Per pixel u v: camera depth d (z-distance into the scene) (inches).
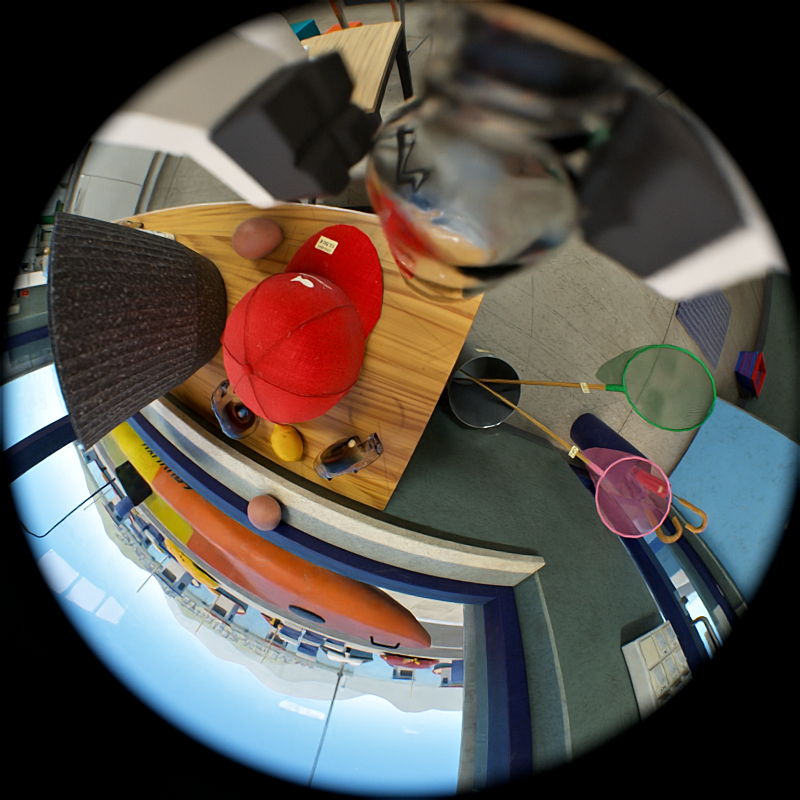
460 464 24.31
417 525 14.86
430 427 30.02
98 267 2.41
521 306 35.24
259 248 8.28
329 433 13.16
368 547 13.24
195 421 14.12
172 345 7.26
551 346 36.72
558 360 37.35
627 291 29.68
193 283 7.70
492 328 37.39
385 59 5.14
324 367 8.24
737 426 18.89
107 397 4.04
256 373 7.61
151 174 23.27
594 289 31.37
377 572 13.03
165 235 8.51
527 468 28.70
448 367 10.92
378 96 7.55
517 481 24.74
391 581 12.94
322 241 8.56
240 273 10.35
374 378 11.60
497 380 27.20
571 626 7.97
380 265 9.12
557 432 42.29
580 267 30.54
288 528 13.53
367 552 13.52
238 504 13.11
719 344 24.59
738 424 18.62
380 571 13.18
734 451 18.39
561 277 32.03
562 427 41.75
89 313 2.50
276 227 8.11
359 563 13.25
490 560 12.51
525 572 12.97
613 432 30.91
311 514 12.76
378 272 9.20
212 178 29.36
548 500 22.73
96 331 2.96
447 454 25.33
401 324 10.49
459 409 29.22
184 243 9.73
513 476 25.54
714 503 20.31
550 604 9.93
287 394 8.16
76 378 2.38
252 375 7.64
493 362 34.77
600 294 31.41
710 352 26.55
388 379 11.52
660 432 37.89
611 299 31.18
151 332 5.71
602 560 14.36
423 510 16.43
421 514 15.98
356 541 13.15
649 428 38.20
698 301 23.93
